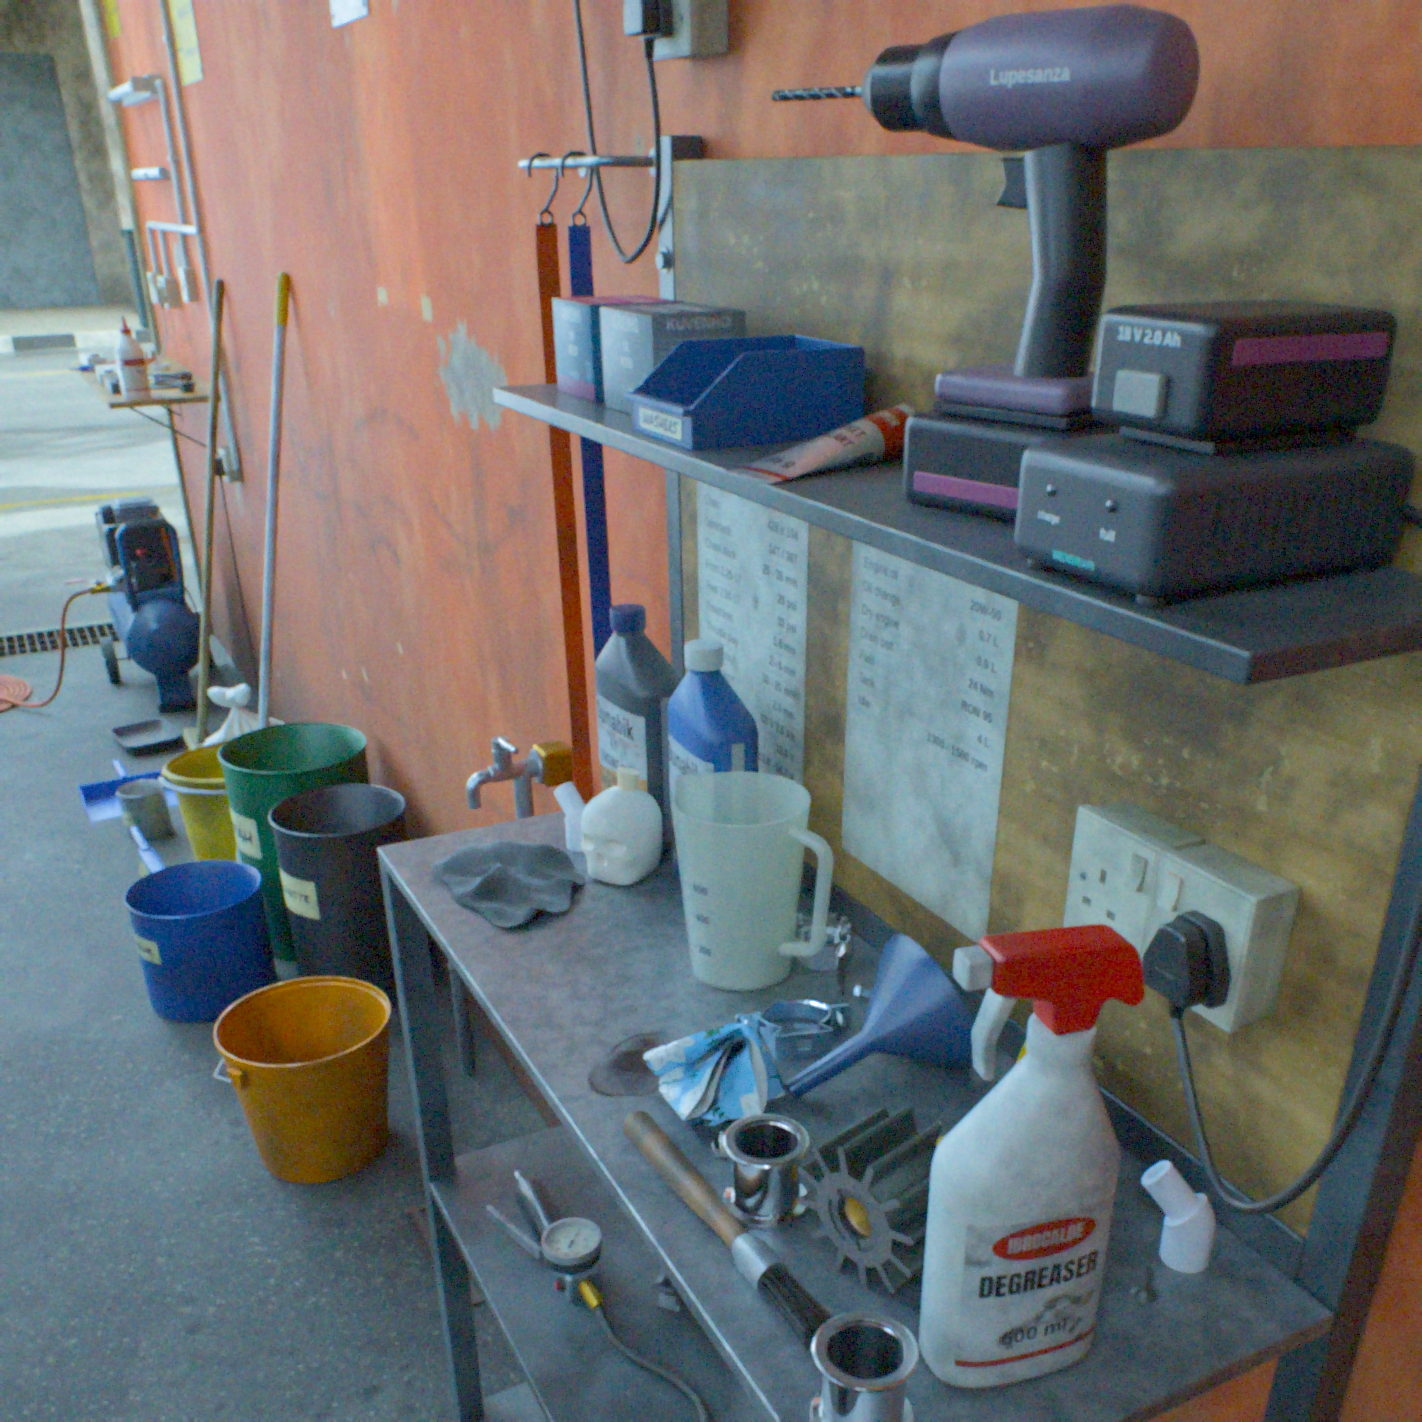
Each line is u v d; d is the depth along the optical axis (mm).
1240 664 548
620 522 1572
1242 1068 836
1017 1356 749
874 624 1086
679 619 1406
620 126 1355
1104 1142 706
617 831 1266
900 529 738
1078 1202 711
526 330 1695
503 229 1688
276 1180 2337
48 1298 2088
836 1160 819
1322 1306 816
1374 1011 738
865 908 1199
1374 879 720
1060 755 921
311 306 2653
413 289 2060
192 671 4771
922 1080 1019
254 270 3052
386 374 2293
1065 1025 674
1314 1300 820
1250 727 771
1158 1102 912
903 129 751
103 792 3783
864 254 992
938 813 1064
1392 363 645
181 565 4157
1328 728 725
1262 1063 821
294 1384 1941
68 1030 2749
